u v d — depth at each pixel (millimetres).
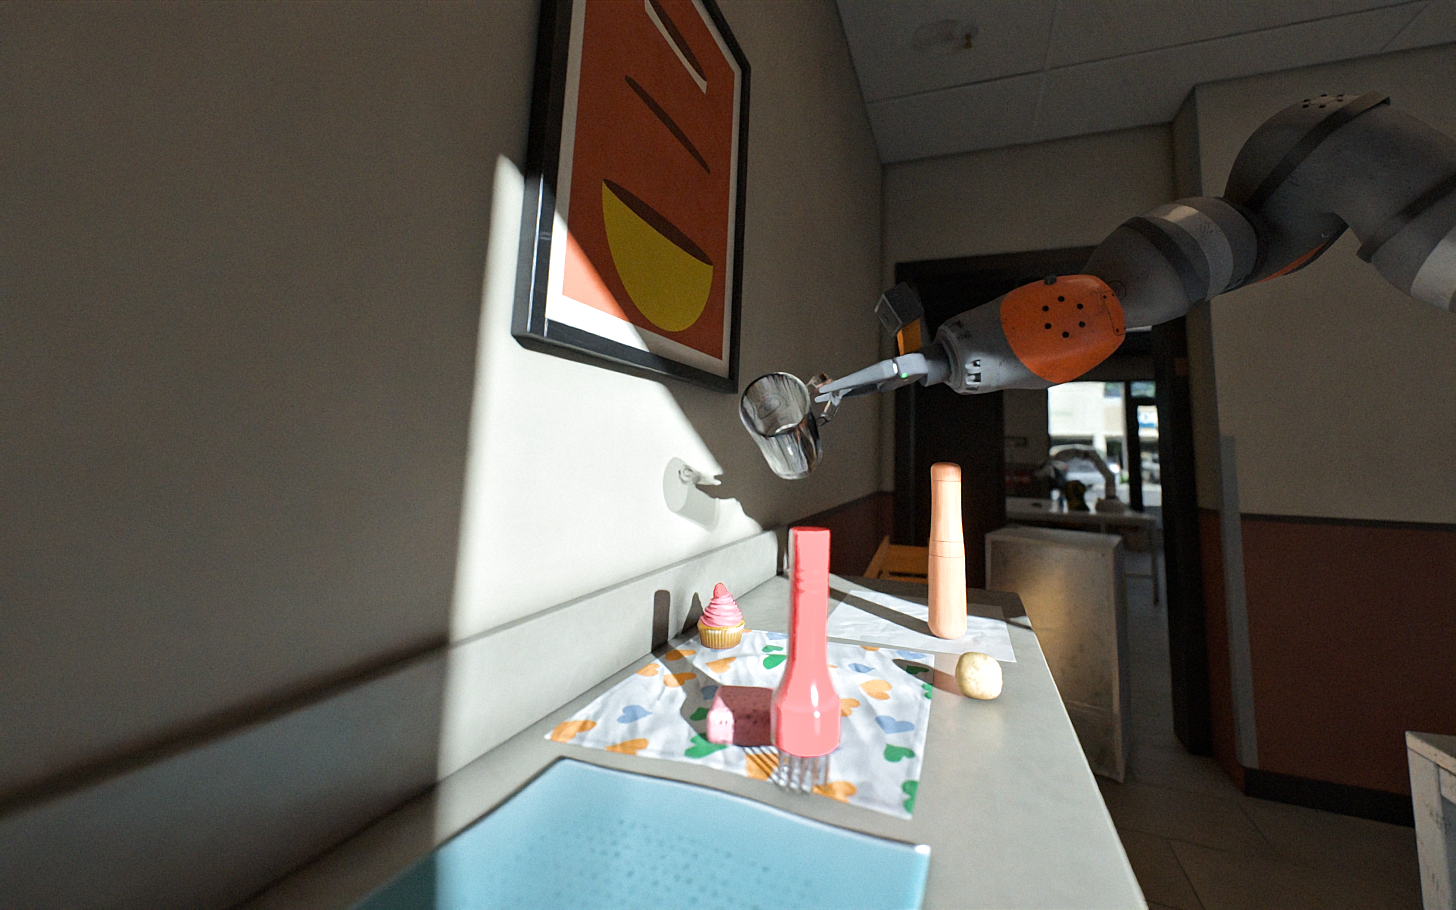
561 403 578
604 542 645
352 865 334
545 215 527
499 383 501
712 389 917
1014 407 8369
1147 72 2188
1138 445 7839
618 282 657
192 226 303
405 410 417
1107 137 2578
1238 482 2025
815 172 1598
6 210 244
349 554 378
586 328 600
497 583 497
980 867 347
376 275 397
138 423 282
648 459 736
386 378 403
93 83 269
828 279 1739
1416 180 546
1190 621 2226
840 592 1034
